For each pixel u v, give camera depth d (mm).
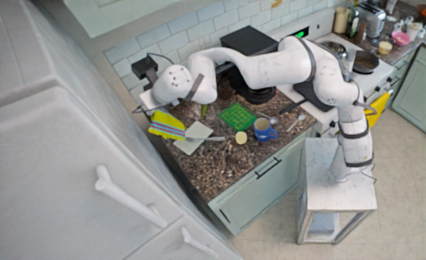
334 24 1690
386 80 1510
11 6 398
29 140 258
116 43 865
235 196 1223
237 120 1224
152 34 946
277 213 1877
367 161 783
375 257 1673
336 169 1009
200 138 1153
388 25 1820
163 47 1023
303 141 1376
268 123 1126
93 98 426
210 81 603
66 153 301
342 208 993
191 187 1947
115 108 664
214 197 1018
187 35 1070
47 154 283
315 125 1293
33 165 279
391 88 2051
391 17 1908
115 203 432
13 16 376
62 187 327
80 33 757
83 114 294
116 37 850
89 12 517
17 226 316
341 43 1647
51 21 545
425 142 2259
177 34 1030
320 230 1570
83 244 434
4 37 335
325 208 994
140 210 412
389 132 2326
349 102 619
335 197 1021
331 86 585
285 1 1331
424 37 1738
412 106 2176
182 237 734
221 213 1240
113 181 396
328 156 1136
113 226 467
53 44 388
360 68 1390
